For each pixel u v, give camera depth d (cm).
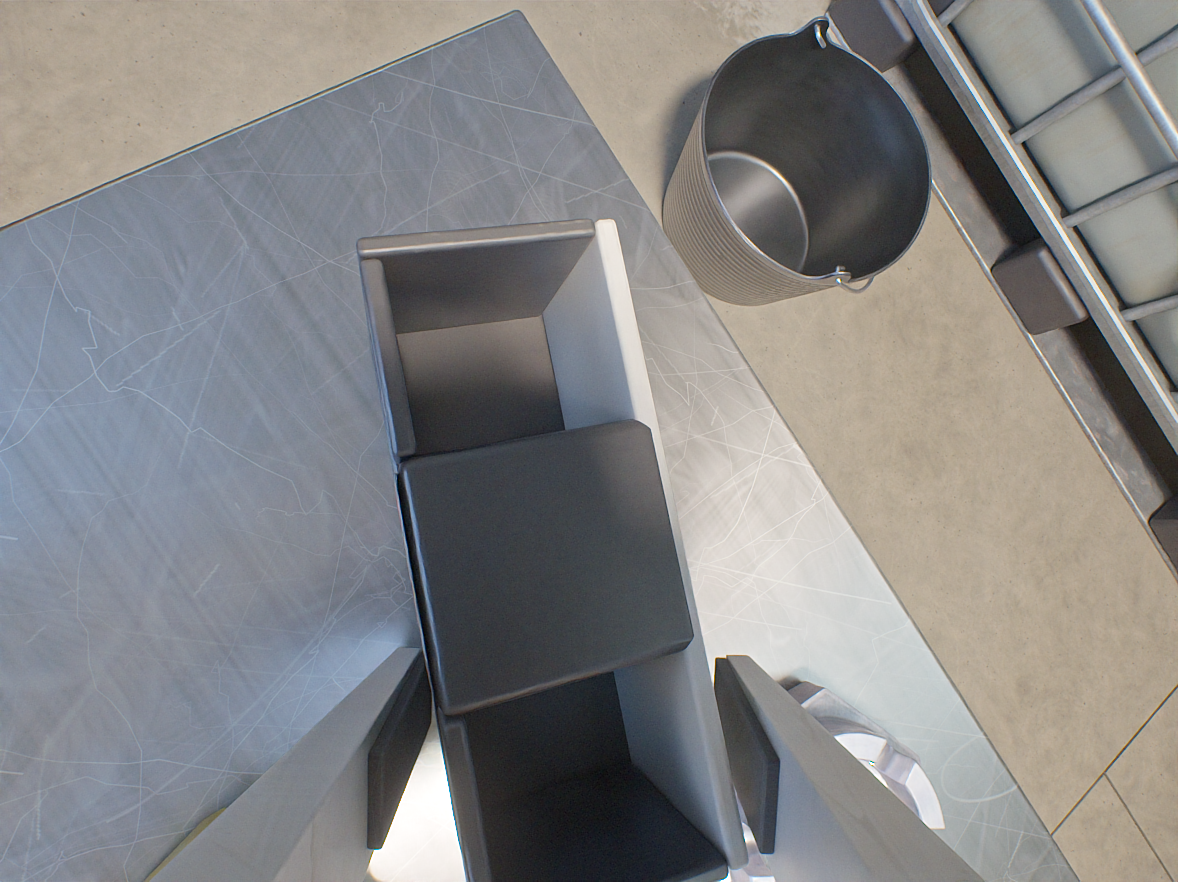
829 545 15.4
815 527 15.4
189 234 12.8
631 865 9.4
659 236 15.4
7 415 11.7
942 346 116.4
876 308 113.9
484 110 14.7
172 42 90.4
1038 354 120.7
